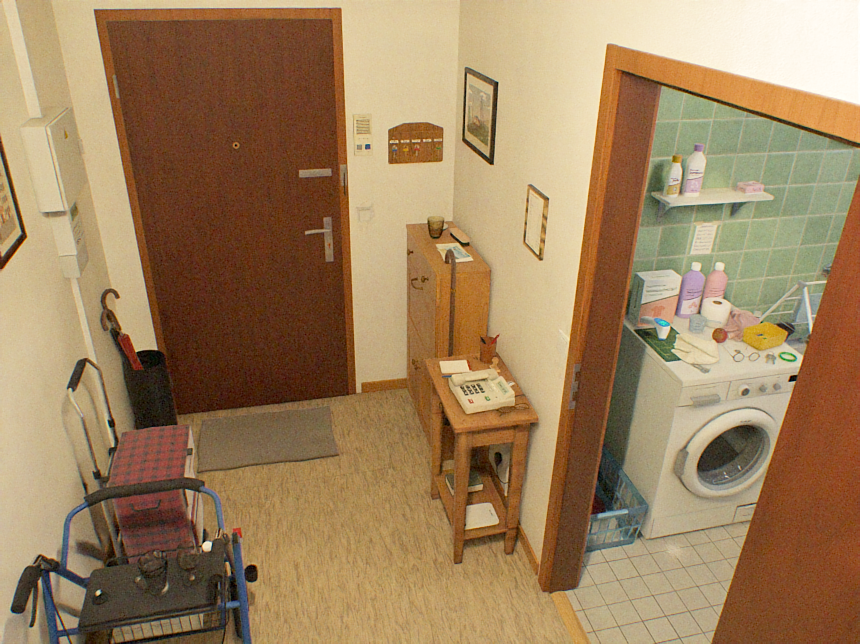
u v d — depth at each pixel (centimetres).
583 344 222.2
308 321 368.8
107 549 282.7
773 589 127.7
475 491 305.9
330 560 288.8
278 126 318.8
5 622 181.5
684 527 302.0
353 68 317.8
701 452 275.3
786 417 123.2
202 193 324.9
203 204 327.3
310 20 301.2
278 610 266.0
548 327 247.8
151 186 317.9
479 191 313.2
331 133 326.0
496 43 272.5
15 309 211.2
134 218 324.5
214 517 309.9
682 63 151.9
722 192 292.5
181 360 362.0
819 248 327.4
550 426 254.9
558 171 226.5
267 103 313.0
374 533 302.9
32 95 237.1
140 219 325.3
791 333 323.7
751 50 132.4
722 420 271.7
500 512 294.7
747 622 137.2
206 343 360.9
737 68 136.8
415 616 264.7
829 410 110.9
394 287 375.0
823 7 114.3
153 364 351.6
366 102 326.3
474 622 262.6
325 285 361.4
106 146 308.5
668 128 279.9
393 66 321.5
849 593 106.1
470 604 270.0
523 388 280.1
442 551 294.2
